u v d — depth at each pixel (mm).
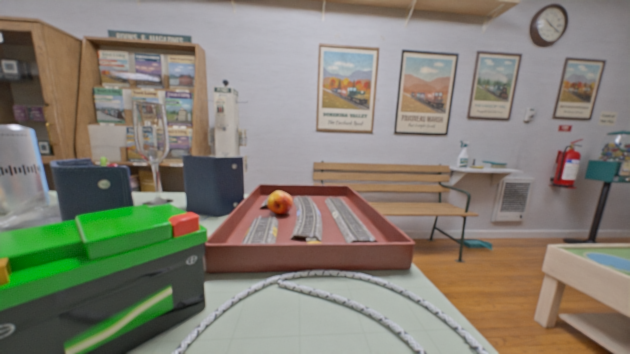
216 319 171
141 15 1753
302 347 150
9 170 368
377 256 239
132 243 134
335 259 236
